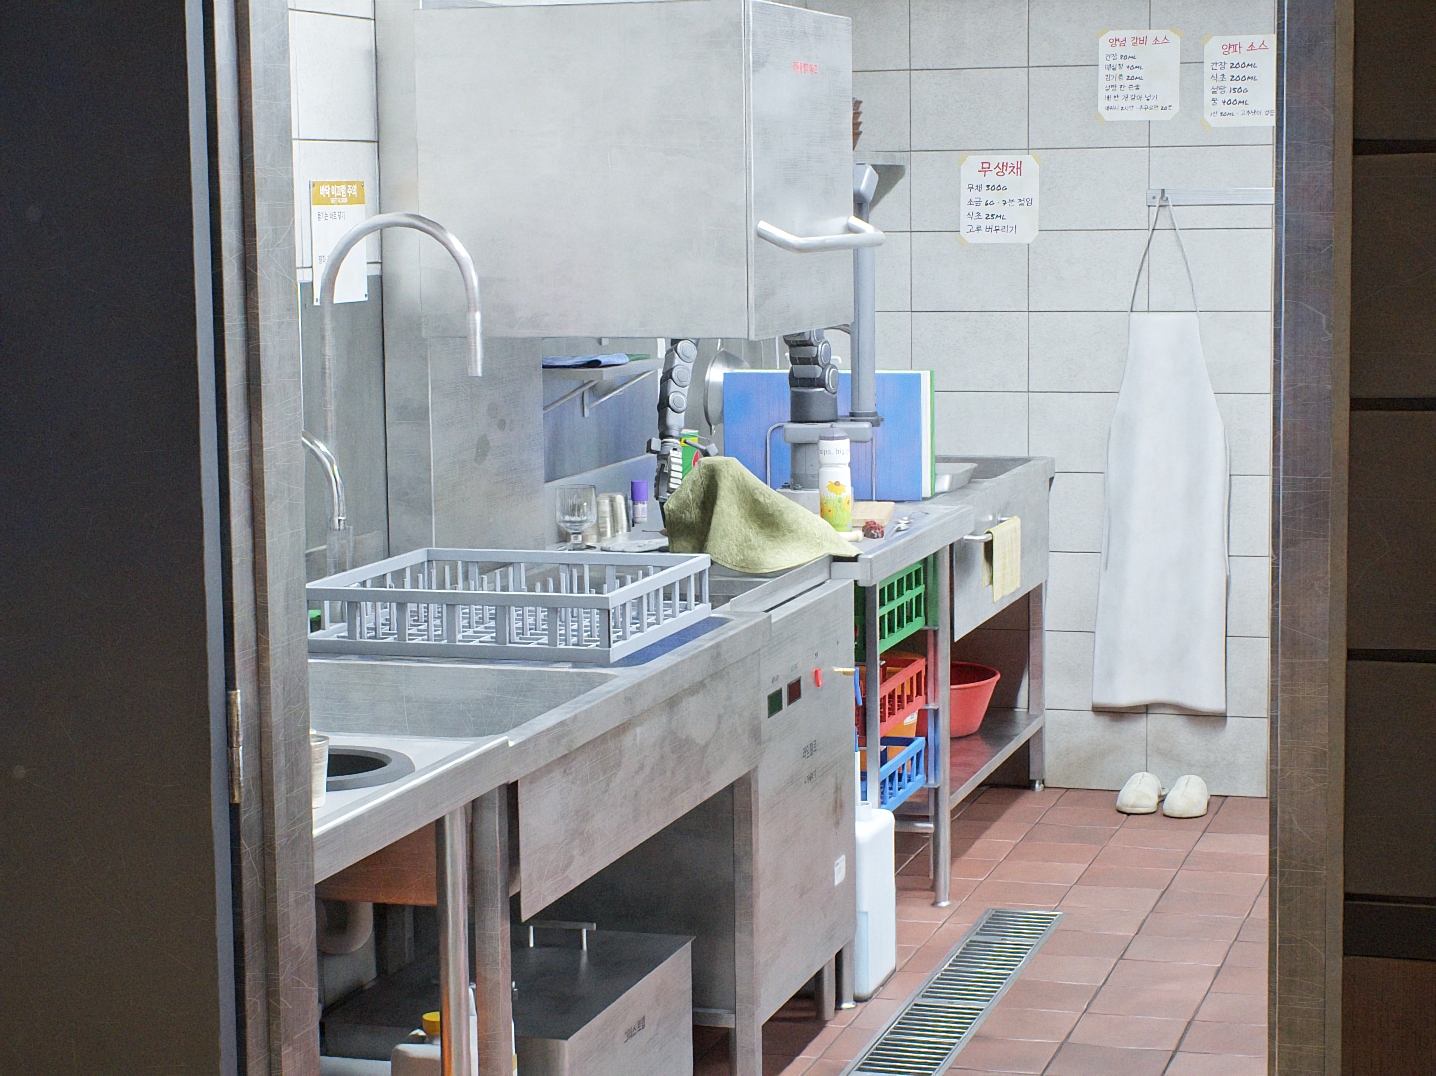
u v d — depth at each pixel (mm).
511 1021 3835
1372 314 2343
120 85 2569
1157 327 7391
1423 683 2364
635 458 6350
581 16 4860
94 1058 2682
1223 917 6295
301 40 4751
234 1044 2688
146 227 2579
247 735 2693
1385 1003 2402
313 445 4328
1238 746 7503
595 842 4083
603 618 4359
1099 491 7531
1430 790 2373
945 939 6137
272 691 2712
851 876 5535
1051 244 7494
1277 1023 2429
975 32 7488
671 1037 4740
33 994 2687
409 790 3429
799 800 5175
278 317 2735
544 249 4925
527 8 4885
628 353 6326
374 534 5031
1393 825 2384
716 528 5553
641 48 4836
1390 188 2328
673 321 4874
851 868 5534
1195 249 7390
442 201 4968
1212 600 7412
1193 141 7361
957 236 7560
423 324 5004
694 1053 5355
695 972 4995
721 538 5556
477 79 4925
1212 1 7309
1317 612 2381
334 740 3790
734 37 4788
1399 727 2374
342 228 4906
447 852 3706
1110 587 7511
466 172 4950
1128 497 7452
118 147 2576
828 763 5358
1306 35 2331
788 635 5084
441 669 4392
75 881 2665
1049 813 7347
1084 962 5942
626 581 4692
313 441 4330
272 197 2718
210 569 2617
